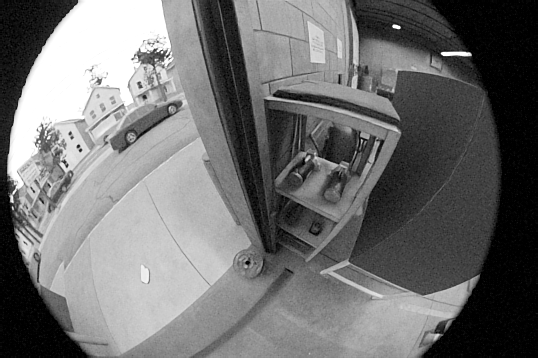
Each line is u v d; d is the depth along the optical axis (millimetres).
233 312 950
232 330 794
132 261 1335
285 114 629
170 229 1748
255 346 640
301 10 361
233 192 713
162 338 582
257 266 1151
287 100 399
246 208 743
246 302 1028
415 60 1811
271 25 318
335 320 704
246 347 634
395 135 219
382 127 239
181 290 1119
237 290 1132
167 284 1157
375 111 255
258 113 355
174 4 141
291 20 362
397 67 2856
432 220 161
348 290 903
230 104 360
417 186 249
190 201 2093
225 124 389
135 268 1260
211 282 1207
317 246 872
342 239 1337
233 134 418
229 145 452
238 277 1239
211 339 695
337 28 799
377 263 427
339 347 435
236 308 983
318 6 423
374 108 257
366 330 466
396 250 310
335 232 621
